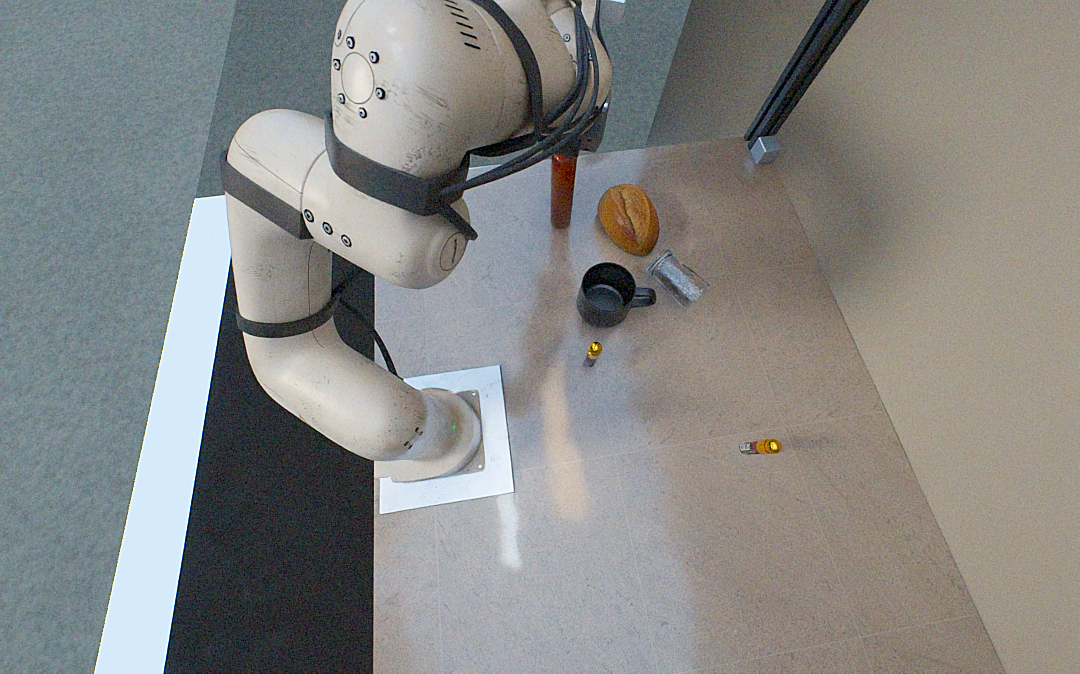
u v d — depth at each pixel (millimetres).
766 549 547
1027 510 451
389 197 198
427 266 235
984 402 479
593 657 502
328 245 243
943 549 548
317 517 1247
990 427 476
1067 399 404
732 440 599
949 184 483
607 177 777
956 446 519
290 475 1290
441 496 560
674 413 613
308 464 1303
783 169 765
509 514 561
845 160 625
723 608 522
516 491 572
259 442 1327
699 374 635
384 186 195
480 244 721
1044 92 389
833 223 665
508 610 520
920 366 551
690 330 663
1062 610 432
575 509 564
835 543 550
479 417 594
